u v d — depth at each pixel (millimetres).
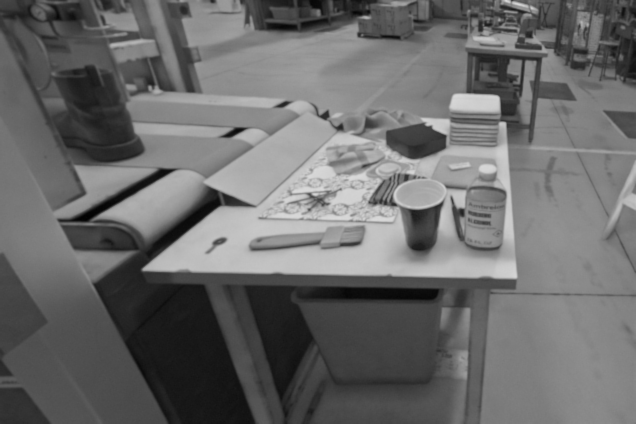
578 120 3859
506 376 1264
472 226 646
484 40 3162
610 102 4611
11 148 347
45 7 736
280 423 859
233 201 748
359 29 7548
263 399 787
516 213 2179
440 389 983
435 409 936
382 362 928
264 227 682
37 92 454
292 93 3898
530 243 1934
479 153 1058
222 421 807
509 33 3812
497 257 660
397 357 920
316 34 7540
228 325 688
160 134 848
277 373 1023
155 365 629
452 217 760
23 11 767
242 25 7820
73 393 419
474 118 1075
